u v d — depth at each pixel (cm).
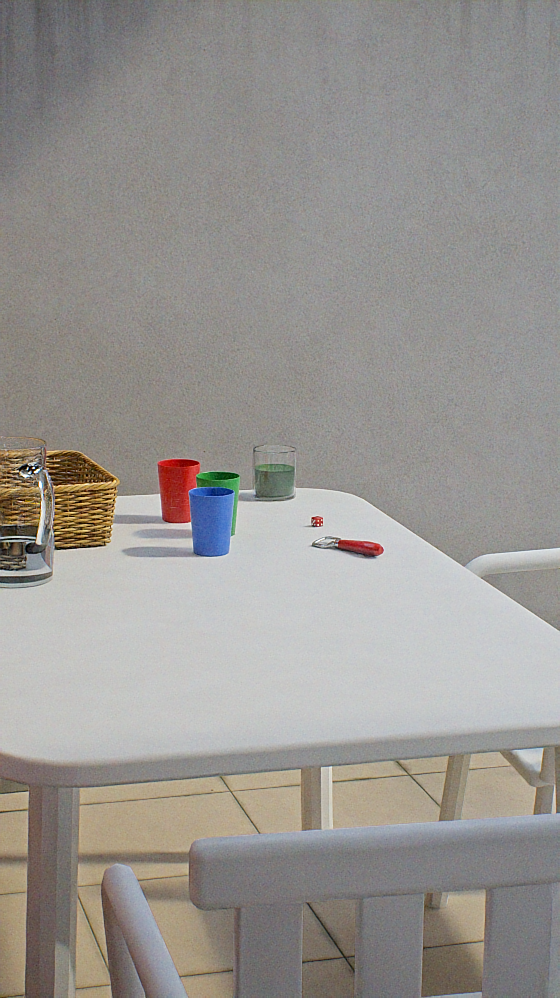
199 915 337.6
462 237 395.3
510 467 409.5
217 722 222.1
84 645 252.0
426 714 225.7
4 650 249.4
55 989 219.8
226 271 383.2
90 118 369.3
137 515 328.5
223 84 374.9
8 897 344.2
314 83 379.8
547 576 417.6
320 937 329.4
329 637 256.9
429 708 227.9
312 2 376.2
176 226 378.5
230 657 247.4
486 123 391.4
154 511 331.8
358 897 164.2
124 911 187.2
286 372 391.2
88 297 376.7
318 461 397.3
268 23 374.8
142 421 385.2
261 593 278.8
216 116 375.9
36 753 211.2
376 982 167.0
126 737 216.7
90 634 257.1
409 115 386.6
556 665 245.5
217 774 213.7
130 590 279.7
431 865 164.5
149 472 387.9
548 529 415.2
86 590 279.4
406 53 383.6
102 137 370.7
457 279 397.0
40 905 218.3
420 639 256.4
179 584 283.4
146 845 368.4
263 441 393.1
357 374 395.5
